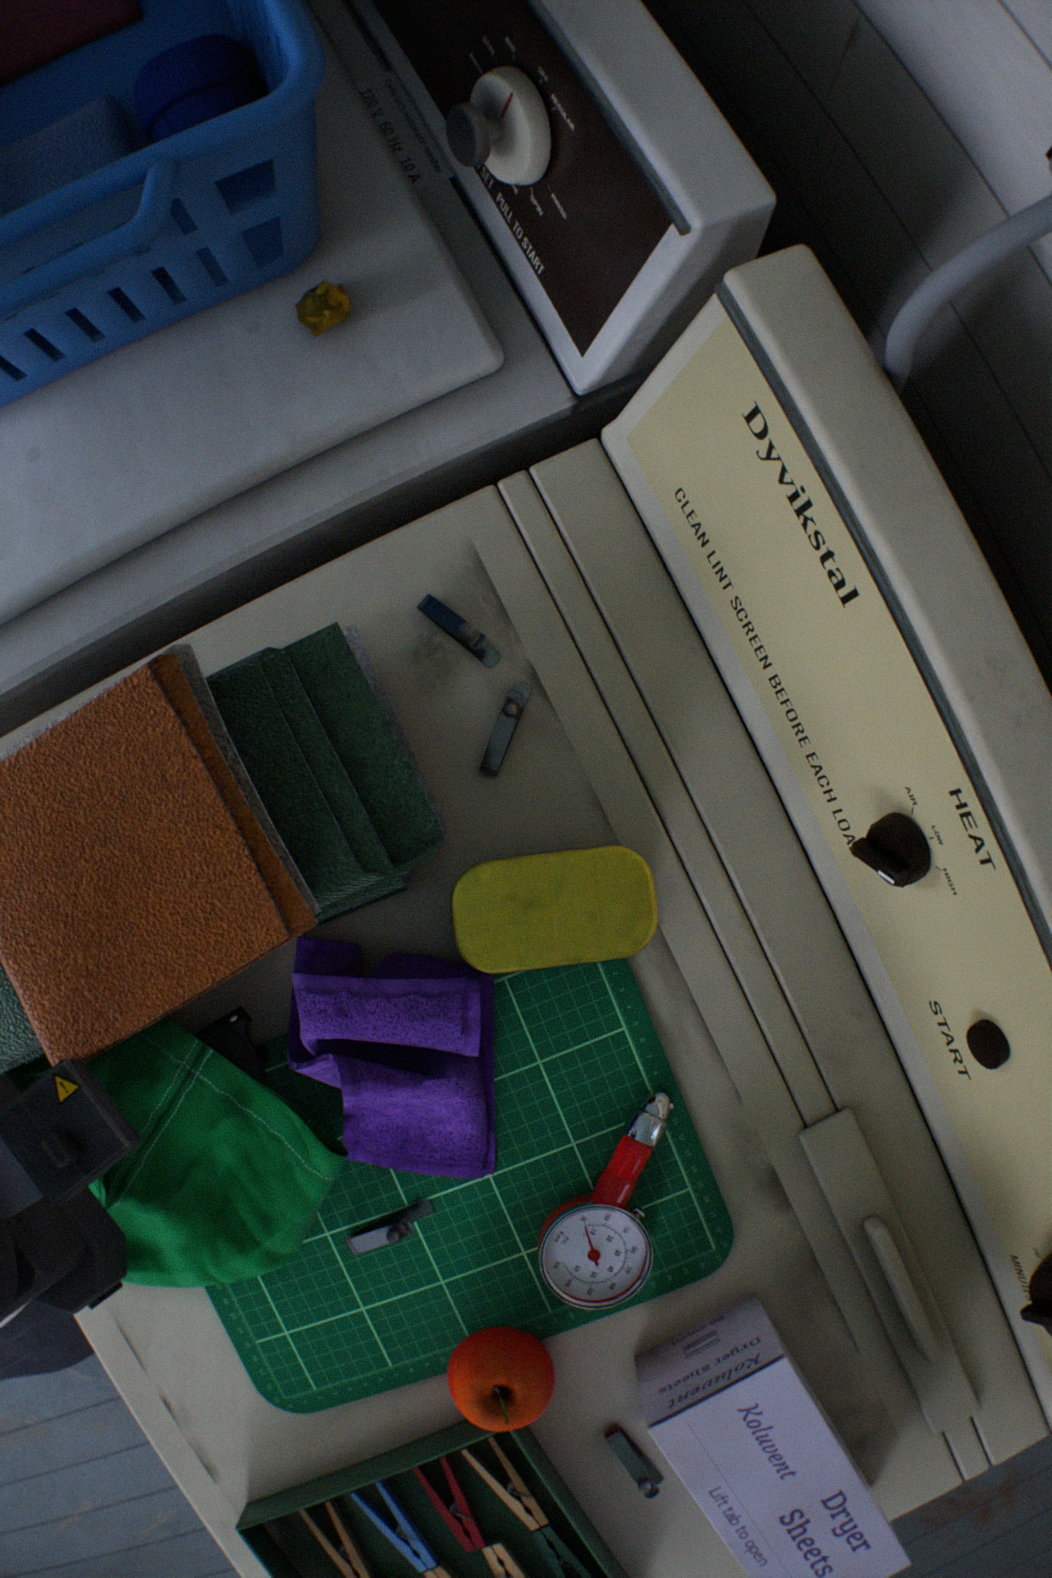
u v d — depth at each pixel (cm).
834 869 66.3
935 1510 156.1
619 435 67.1
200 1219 64.2
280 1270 66.8
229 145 47.2
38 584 66.1
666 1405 58.7
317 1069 63.3
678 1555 66.5
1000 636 50.9
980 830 53.4
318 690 62.7
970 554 51.0
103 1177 63.4
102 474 66.2
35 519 66.1
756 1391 57.1
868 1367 67.0
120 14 66.4
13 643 68.4
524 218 65.1
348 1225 66.9
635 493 67.5
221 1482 66.6
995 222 58.8
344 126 67.0
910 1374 66.3
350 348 66.4
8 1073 63.1
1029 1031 55.6
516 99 57.0
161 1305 67.1
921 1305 66.4
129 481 66.1
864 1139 67.0
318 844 61.0
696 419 59.7
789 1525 56.8
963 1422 66.8
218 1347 67.0
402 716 68.3
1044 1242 60.8
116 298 66.0
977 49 50.3
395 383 66.3
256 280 65.0
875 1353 67.0
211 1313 67.1
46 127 65.3
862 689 57.3
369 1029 61.6
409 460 68.8
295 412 66.3
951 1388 66.2
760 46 71.6
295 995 63.2
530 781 68.2
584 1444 66.8
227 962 57.3
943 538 51.1
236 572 70.4
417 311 66.5
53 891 57.4
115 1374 66.9
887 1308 66.4
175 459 66.2
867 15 57.4
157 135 63.1
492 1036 66.9
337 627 62.9
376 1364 66.6
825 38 63.3
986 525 80.1
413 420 68.9
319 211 66.7
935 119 58.1
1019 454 70.5
